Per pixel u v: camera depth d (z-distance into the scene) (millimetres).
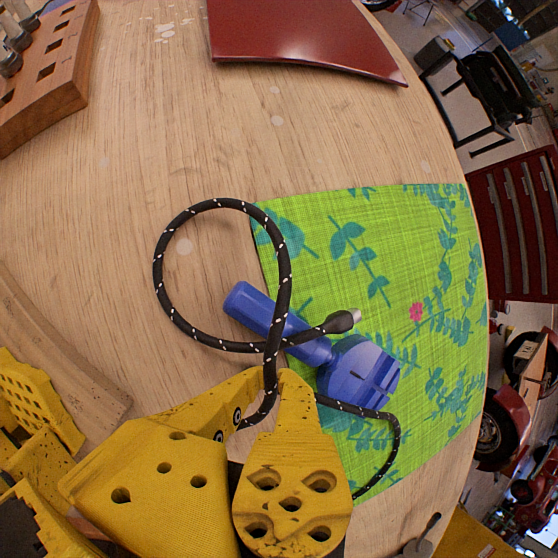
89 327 119
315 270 152
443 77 1497
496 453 936
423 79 1235
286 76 146
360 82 163
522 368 1023
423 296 177
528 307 1912
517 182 643
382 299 166
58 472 60
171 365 133
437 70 1327
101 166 117
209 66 130
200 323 137
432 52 1155
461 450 221
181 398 135
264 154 144
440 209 183
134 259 126
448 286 186
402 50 1348
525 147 2135
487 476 2065
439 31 1642
